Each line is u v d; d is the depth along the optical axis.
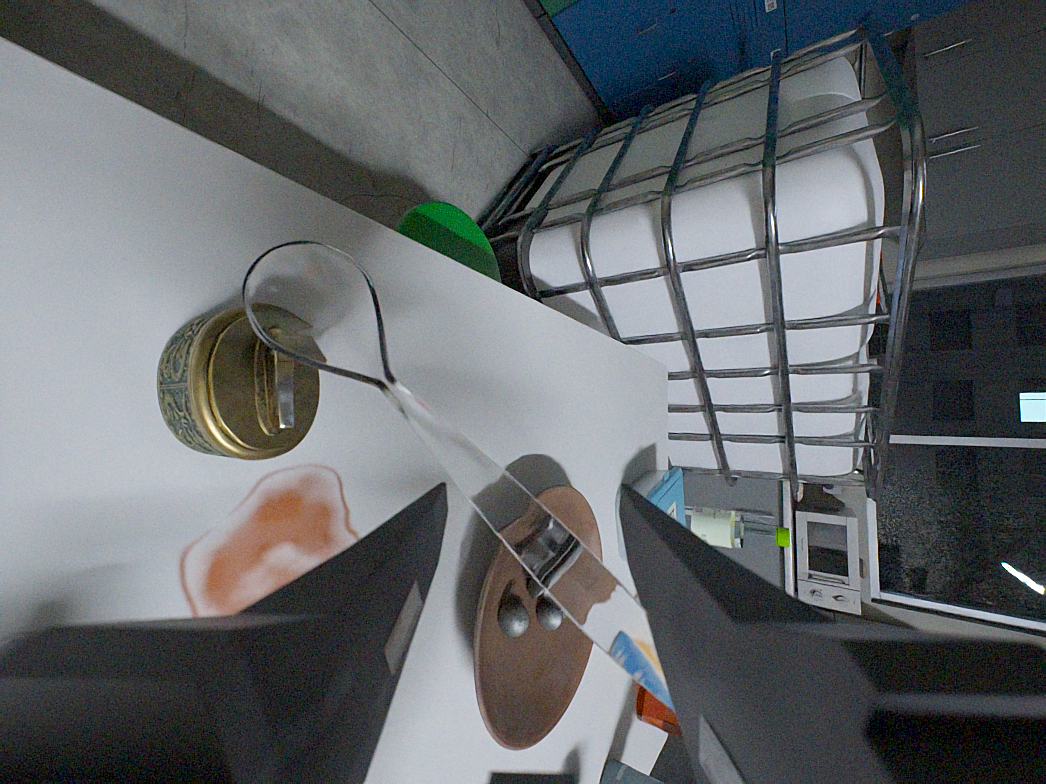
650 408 0.855
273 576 0.254
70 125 0.189
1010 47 1.966
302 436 0.219
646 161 1.268
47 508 0.181
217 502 0.232
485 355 0.426
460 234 0.828
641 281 1.111
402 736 0.329
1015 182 1.915
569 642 0.496
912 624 2.207
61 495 0.184
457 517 0.387
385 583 0.083
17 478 0.174
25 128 0.178
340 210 0.298
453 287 0.391
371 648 0.079
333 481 0.288
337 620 0.068
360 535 0.304
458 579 0.385
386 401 0.326
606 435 0.670
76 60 0.709
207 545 0.228
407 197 1.291
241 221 0.246
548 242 1.211
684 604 0.082
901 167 2.410
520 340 0.478
